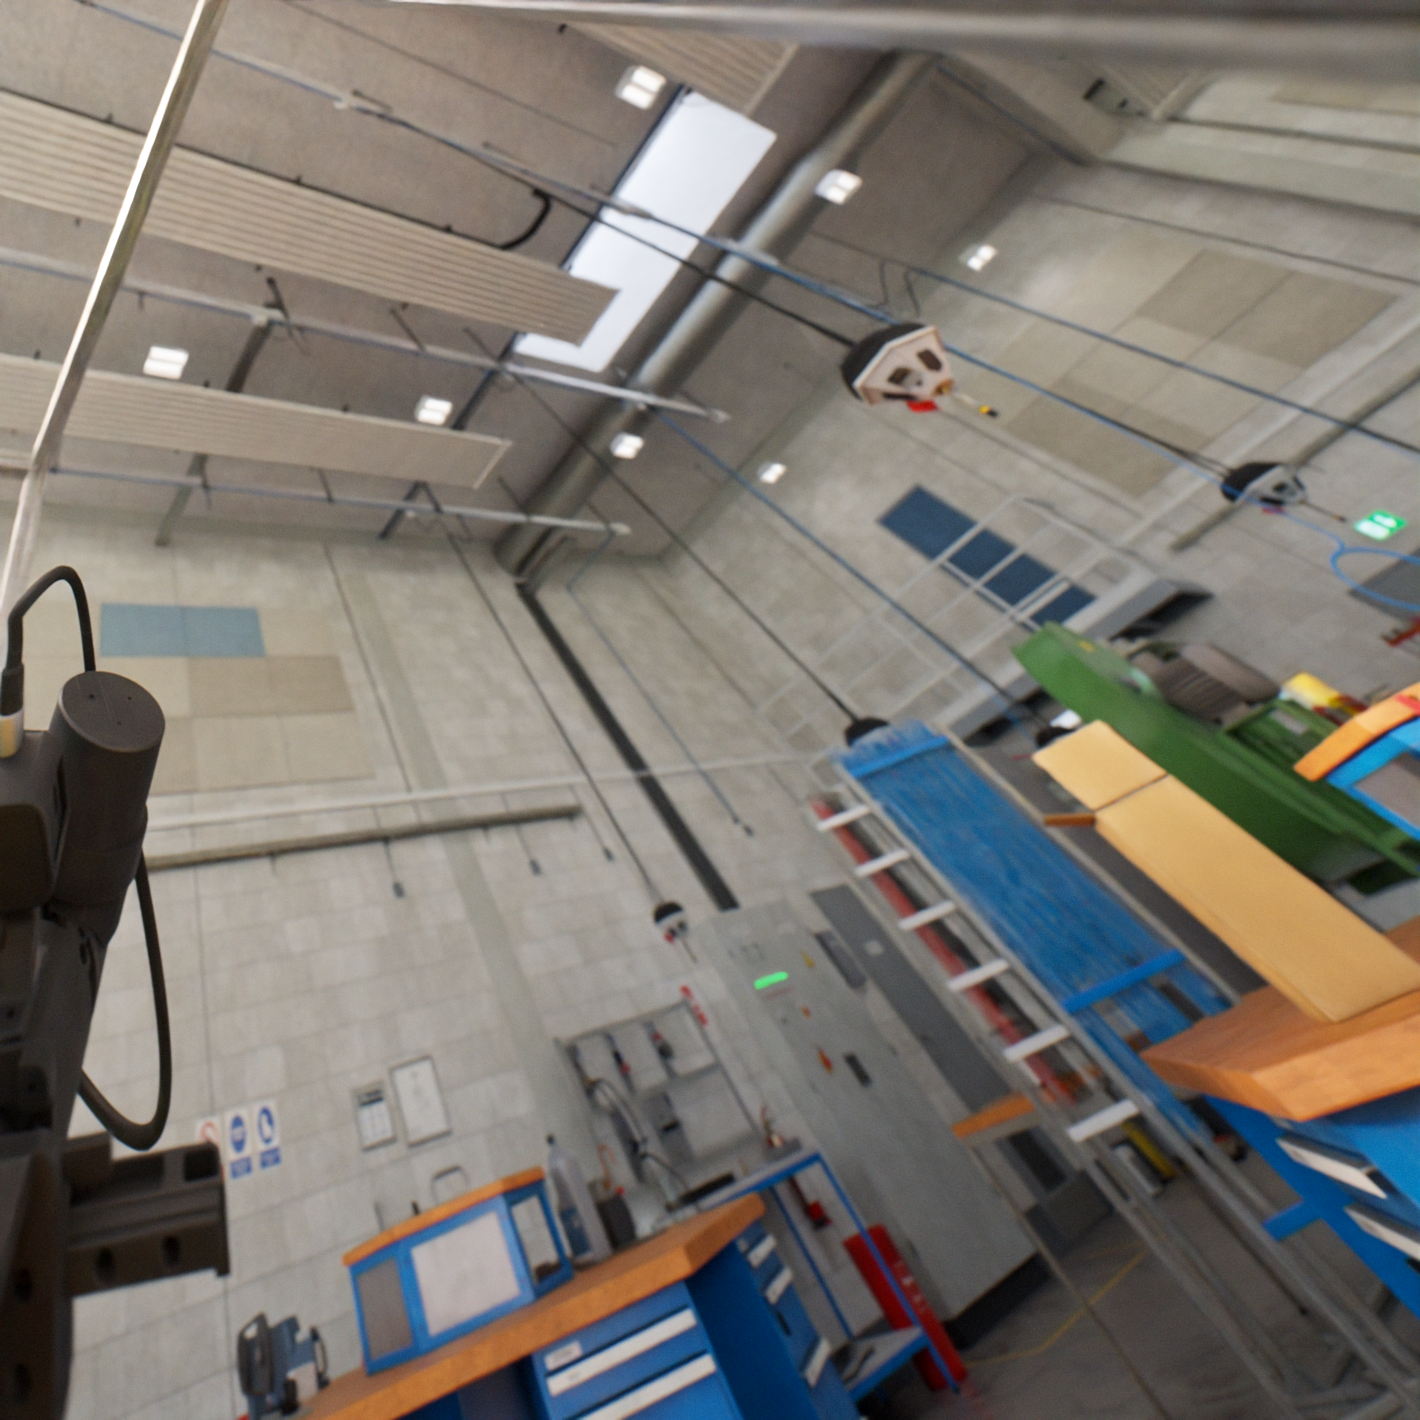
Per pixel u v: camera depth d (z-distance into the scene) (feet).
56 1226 0.470
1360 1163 2.579
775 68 19.362
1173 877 3.286
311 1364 7.558
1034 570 25.338
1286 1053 2.735
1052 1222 16.289
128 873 0.782
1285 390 21.441
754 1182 13.360
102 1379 9.984
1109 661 12.590
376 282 19.858
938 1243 14.476
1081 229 26.730
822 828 10.969
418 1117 13.823
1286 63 0.207
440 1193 12.974
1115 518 23.931
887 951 21.331
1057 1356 11.495
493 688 25.310
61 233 20.025
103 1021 13.408
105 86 18.137
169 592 23.774
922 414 29.779
